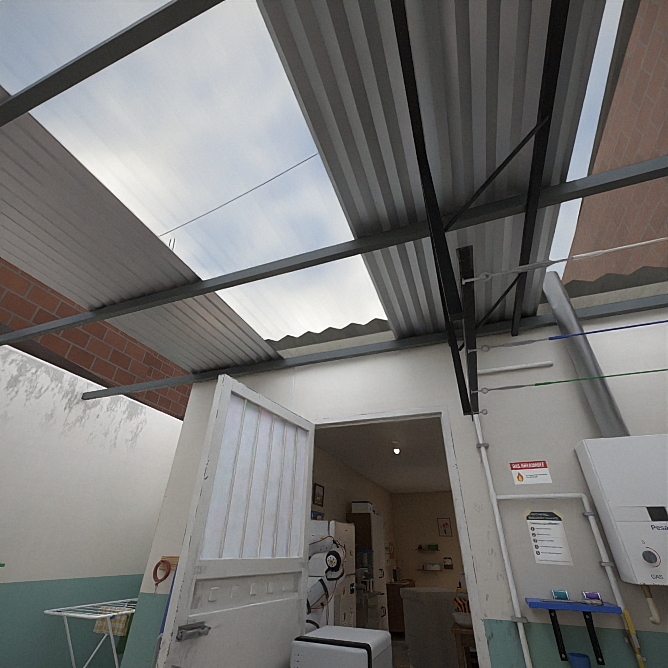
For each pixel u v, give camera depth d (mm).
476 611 1466
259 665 1349
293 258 1585
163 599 1963
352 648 1276
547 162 1205
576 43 915
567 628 1347
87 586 2841
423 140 1047
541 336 1963
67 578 2716
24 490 2554
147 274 1752
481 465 1739
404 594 4848
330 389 2277
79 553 2828
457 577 6983
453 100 1043
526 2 856
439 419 3547
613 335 1830
